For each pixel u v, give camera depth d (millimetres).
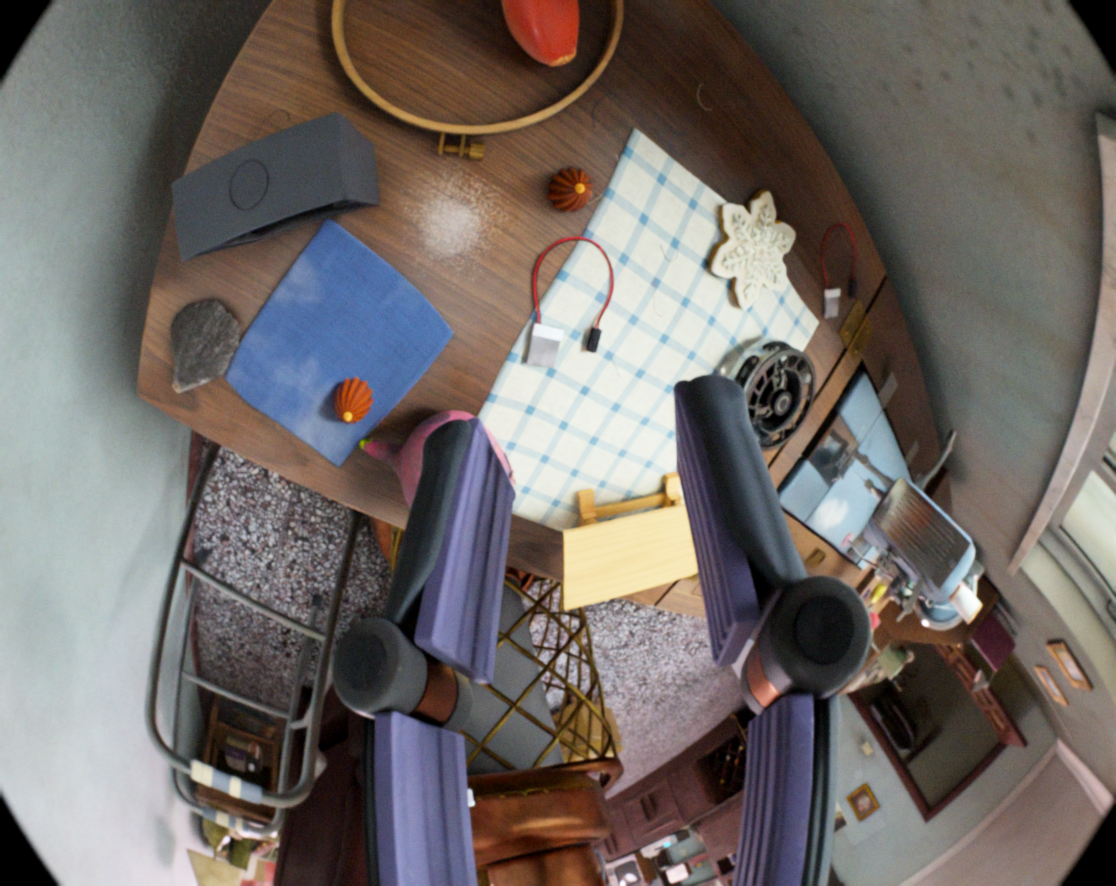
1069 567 388
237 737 1341
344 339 234
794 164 250
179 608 949
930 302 359
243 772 1456
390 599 60
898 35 118
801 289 307
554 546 364
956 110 127
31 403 165
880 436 436
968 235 215
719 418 66
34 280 123
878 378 392
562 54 166
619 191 236
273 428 245
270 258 196
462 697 65
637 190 238
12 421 128
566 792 412
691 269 274
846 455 426
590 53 188
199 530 1012
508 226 232
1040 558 499
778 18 191
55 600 225
